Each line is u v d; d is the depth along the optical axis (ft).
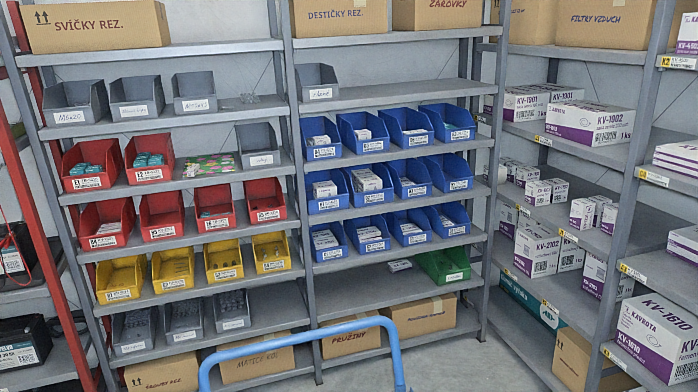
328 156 6.147
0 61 5.639
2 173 6.066
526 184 6.711
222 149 6.802
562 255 6.981
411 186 6.655
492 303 8.488
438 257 8.335
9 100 5.807
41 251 5.107
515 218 7.944
